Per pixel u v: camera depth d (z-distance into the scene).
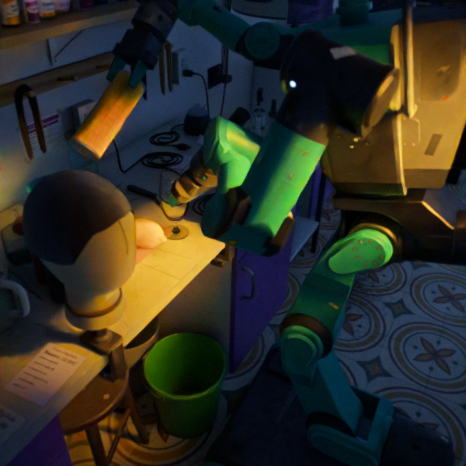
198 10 1.093
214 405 1.603
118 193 0.768
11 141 1.300
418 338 2.059
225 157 0.916
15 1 1.029
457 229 0.918
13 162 1.325
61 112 1.419
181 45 1.837
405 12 0.690
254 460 1.386
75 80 1.323
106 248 0.736
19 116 1.232
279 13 1.651
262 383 1.613
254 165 0.738
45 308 1.026
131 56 1.078
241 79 2.339
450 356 1.981
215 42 2.039
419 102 0.780
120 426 1.425
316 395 1.328
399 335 2.071
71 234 0.714
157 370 1.677
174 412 1.539
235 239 0.783
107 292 0.805
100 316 0.855
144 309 1.032
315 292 1.145
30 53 1.271
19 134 1.315
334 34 0.781
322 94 0.669
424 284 2.355
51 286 1.005
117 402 1.243
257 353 1.967
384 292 2.299
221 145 0.916
